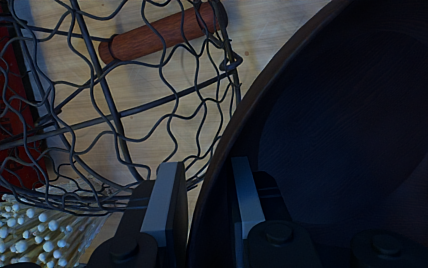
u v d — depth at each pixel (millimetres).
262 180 98
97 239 443
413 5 122
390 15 126
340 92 141
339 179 162
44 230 323
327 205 167
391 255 58
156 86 368
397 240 61
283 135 140
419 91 157
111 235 434
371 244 62
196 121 362
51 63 405
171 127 373
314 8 303
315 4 302
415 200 180
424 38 143
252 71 332
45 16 393
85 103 402
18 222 300
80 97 402
